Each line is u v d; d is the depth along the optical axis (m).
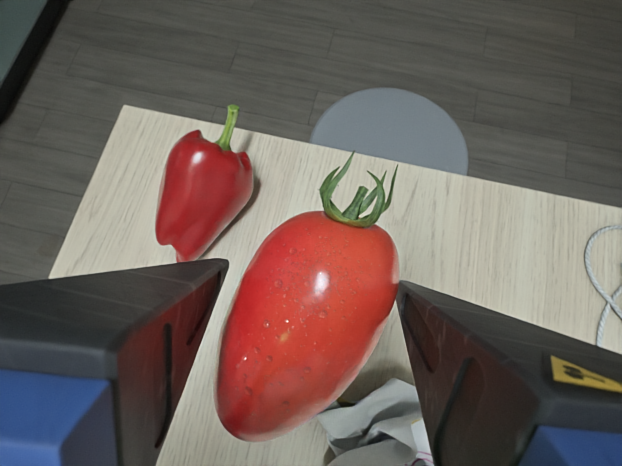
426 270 0.319
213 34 1.266
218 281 0.087
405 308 0.087
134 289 0.055
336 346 0.073
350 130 0.675
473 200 0.336
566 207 0.336
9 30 1.052
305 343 0.071
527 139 1.177
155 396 0.053
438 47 1.265
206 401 0.289
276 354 0.072
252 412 0.077
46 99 1.191
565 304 0.313
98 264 0.316
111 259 0.318
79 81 1.210
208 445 0.281
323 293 0.071
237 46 1.254
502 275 0.319
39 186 1.113
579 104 1.214
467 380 0.055
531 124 1.192
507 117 1.197
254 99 1.201
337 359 0.074
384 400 0.260
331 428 0.261
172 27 1.271
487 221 0.331
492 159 1.157
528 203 0.336
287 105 1.197
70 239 0.322
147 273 0.067
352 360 0.076
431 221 0.331
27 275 1.043
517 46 1.270
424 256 0.322
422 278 0.317
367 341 0.077
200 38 1.261
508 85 1.229
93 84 1.208
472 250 0.324
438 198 0.336
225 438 0.283
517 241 0.327
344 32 1.275
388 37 1.273
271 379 0.073
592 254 0.325
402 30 1.281
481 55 1.259
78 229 0.324
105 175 0.338
